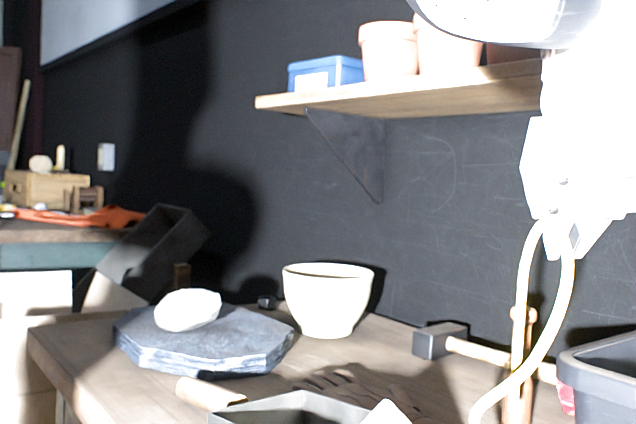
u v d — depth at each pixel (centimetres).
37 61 371.0
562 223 43.0
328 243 140.3
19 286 143.3
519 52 78.9
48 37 354.8
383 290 124.9
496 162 102.5
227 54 181.9
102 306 136.9
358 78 111.5
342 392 71.6
